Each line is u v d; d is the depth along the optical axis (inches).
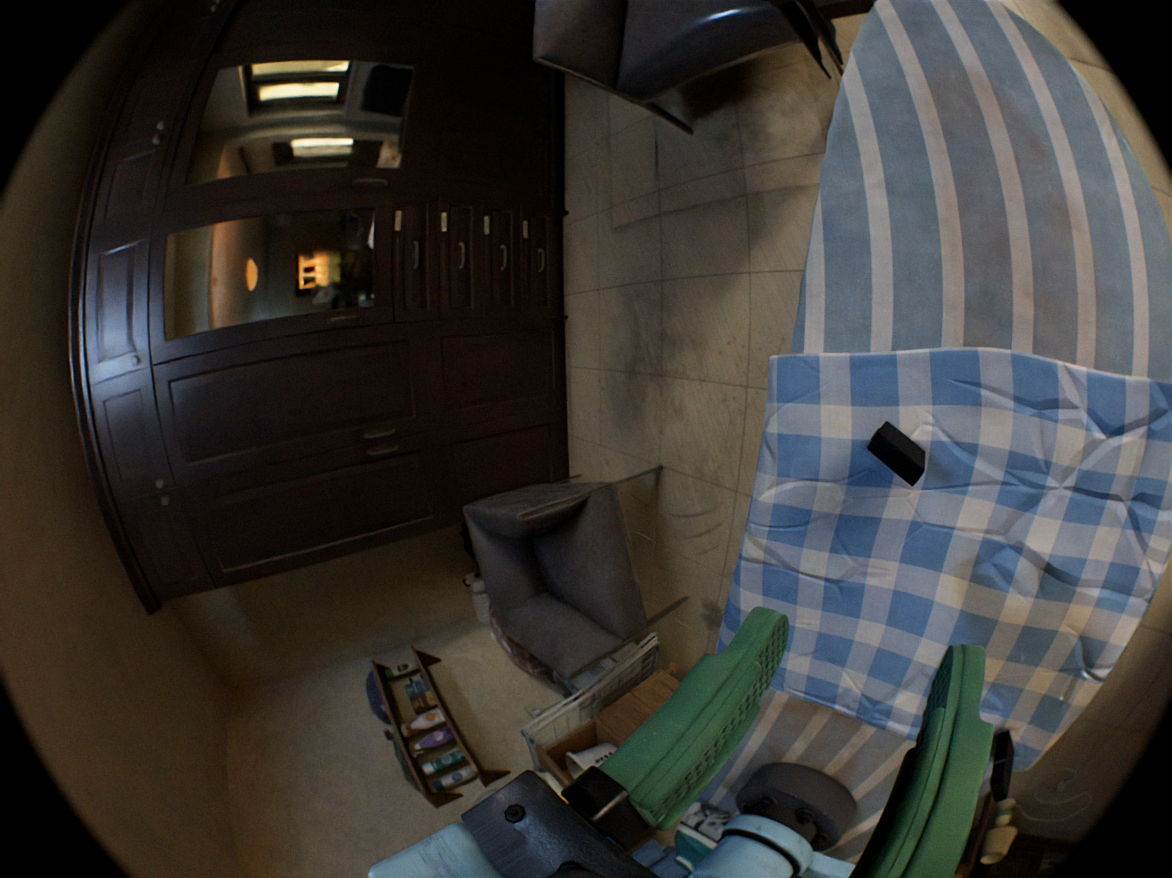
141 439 26.67
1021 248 3.59
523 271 65.68
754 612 3.79
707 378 51.96
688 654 65.11
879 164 5.89
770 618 3.61
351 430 51.89
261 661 59.67
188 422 32.76
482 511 56.61
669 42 23.14
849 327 8.13
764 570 11.59
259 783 32.19
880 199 6.29
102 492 20.43
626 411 67.23
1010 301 4.29
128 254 18.41
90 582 16.44
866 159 6.11
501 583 64.32
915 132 4.65
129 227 16.82
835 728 9.29
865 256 7.20
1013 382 4.65
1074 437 3.26
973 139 3.41
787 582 10.95
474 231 57.43
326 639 72.96
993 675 4.67
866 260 7.21
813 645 10.21
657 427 61.88
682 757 2.33
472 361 63.60
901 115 4.70
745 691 2.85
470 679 79.41
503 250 62.00
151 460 28.43
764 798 9.85
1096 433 2.64
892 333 7.18
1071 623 2.74
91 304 15.01
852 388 8.41
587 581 53.95
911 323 6.69
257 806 26.45
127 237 17.18
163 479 30.15
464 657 86.80
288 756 42.85
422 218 51.00
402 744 50.47
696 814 15.46
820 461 9.56
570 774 54.09
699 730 2.55
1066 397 3.38
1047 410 3.91
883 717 7.70
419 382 58.06
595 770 2.34
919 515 7.20
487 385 66.58
